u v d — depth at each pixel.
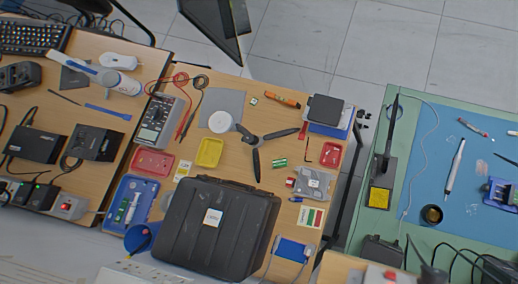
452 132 0.885
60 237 0.767
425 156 0.865
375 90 1.728
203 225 0.729
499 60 1.761
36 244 0.697
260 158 0.888
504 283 0.658
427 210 0.809
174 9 1.882
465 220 0.824
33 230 0.767
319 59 1.781
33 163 0.895
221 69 1.776
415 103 0.911
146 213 0.830
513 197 0.779
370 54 1.784
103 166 0.890
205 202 0.742
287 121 0.914
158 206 0.859
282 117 0.917
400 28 1.823
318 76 1.755
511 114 0.897
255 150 0.822
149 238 0.769
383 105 0.906
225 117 0.904
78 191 0.873
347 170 1.618
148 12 1.880
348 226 1.548
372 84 1.737
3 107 0.941
